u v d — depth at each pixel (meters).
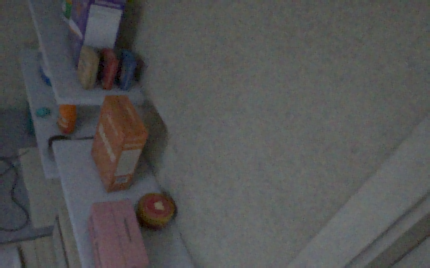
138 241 0.790
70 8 1.194
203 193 0.846
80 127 1.318
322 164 0.563
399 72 0.459
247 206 0.716
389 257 0.554
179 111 0.925
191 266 0.881
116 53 1.214
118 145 0.860
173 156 0.960
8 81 1.632
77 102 0.976
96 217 0.795
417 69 0.441
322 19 0.553
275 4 0.634
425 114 0.435
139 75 1.123
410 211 0.453
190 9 0.865
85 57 0.972
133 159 0.902
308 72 0.579
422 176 0.427
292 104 0.609
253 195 0.700
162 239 0.906
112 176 0.908
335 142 0.542
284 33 0.619
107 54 0.998
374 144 0.491
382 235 0.485
